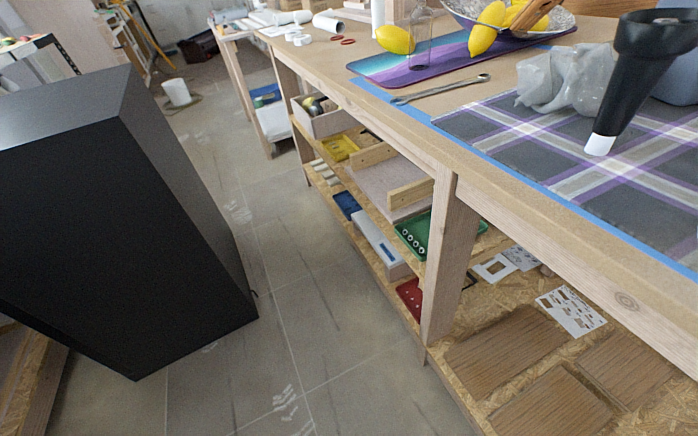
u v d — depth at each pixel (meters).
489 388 0.744
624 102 0.261
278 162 2.089
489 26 0.535
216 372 1.055
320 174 1.595
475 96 0.460
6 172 0.558
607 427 0.666
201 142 2.532
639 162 0.289
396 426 0.861
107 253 0.740
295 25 1.180
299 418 0.912
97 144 0.599
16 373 0.965
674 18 0.241
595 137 0.297
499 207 0.376
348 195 1.407
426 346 0.853
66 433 0.979
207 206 1.162
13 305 0.707
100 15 3.060
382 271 1.069
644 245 0.225
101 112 0.619
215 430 0.922
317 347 1.068
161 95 3.776
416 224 0.798
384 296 1.181
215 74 4.160
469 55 0.593
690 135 0.308
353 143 1.142
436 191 0.480
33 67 2.525
